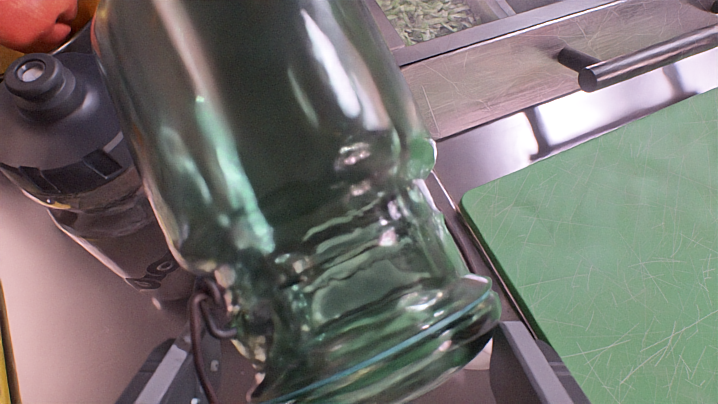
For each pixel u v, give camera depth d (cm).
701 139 43.1
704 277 36.7
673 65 49.1
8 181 39.0
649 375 33.0
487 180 41.3
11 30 38.8
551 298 35.3
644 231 38.3
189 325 11.4
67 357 32.8
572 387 10.9
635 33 45.1
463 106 41.6
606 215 38.9
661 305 35.4
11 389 31.6
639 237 38.1
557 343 33.7
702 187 40.7
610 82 38.8
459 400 32.8
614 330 34.4
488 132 43.8
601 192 39.9
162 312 34.6
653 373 33.1
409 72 37.3
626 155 41.8
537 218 38.4
